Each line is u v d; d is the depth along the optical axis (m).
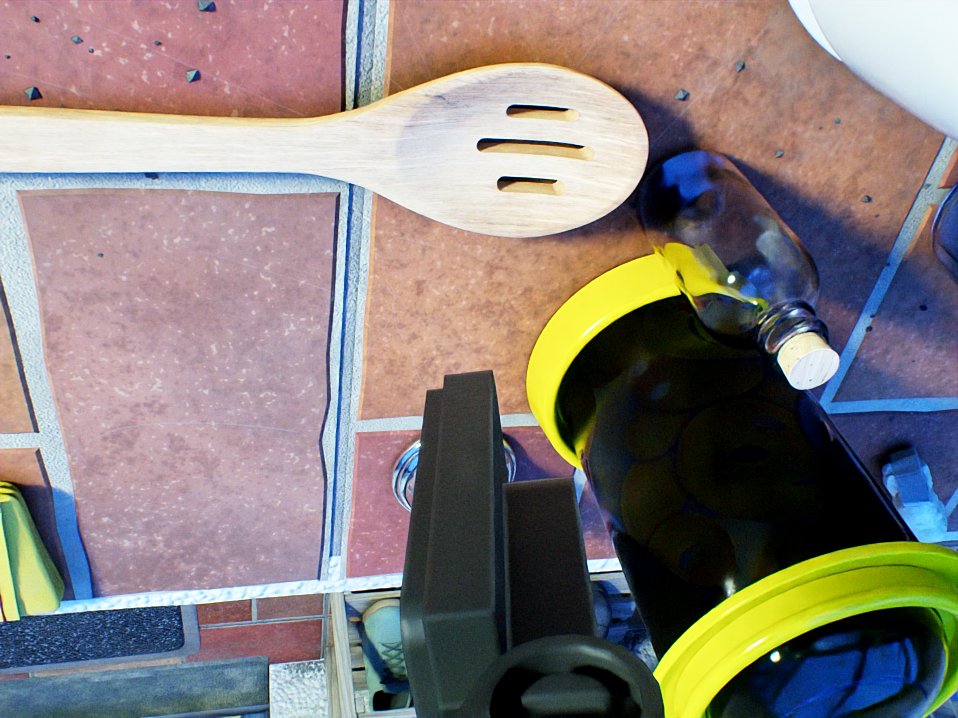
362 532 0.420
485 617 0.061
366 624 1.349
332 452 0.386
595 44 0.294
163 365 0.340
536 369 0.367
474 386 0.091
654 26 0.294
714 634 0.256
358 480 0.398
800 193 0.348
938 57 0.220
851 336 0.404
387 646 1.339
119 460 0.365
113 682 1.464
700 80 0.309
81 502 0.375
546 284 0.351
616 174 0.305
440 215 0.305
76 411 0.345
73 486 0.369
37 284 0.309
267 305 0.332
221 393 0.353
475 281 0.344
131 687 1.482
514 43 0.289
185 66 0.273
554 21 0.287
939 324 0.409
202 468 0.376
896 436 0.453
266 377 0.353
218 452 0.372
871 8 0.236
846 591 0.244
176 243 0.309
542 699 0.058
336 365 0.357
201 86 0.278
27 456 0.354
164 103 0.279
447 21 0.280
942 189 0.361
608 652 0.060
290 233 0.315
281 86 0.283
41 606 0.390
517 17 0.283
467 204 0.306
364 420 0.378
